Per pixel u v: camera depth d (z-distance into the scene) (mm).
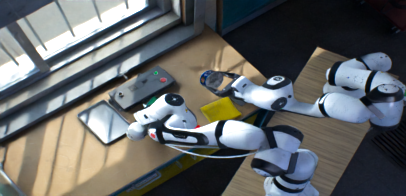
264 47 3887
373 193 3574
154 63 2823
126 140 2694
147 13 2766
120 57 2777
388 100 2205
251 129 2074
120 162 2659
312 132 2803
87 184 2624
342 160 2759
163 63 2823
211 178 3591
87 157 2665
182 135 2190
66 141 2688
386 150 3664
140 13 2750
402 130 3711
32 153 2668
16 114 2676
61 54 2672
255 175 2730
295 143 2088
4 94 2622
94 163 2656
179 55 2838
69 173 2639
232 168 3613
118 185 2624
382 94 2208
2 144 2680
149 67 2815
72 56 2688
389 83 2349
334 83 2523
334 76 2503
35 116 2674
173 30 2828
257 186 2713
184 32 2825
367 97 2240
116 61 2770
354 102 2248
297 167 2112
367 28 3944
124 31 2733
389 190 3581
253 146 2072
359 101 2254
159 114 2340
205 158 3632
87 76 2743
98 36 2723
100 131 2705
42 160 2657
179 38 2814
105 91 2772
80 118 2716
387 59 2525
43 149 2674
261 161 2058
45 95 2711
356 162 3636
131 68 2765
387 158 3647
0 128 2653
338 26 3946
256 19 3955
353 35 3925
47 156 2664
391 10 3865
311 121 2821
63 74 2675
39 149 2674
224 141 2120
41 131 2703
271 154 2060
